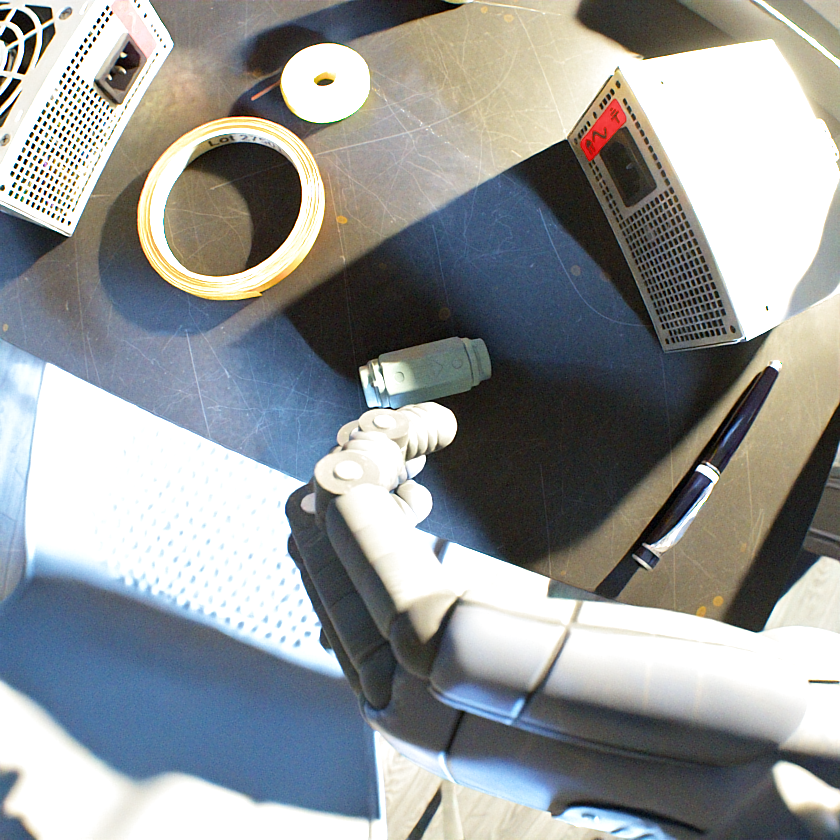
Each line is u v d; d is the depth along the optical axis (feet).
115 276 0.706
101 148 0.675
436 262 0.727
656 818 0.195
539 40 0.713
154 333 0.714
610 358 0.746
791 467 0.772
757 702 0.177
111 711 1.280
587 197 0.731
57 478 1.527
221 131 0.670
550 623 0.218
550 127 0.722
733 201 0.529
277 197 0.712
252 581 1.644
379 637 0.284
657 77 0.517
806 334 0.760
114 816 0.979
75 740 1.131
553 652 0.206
